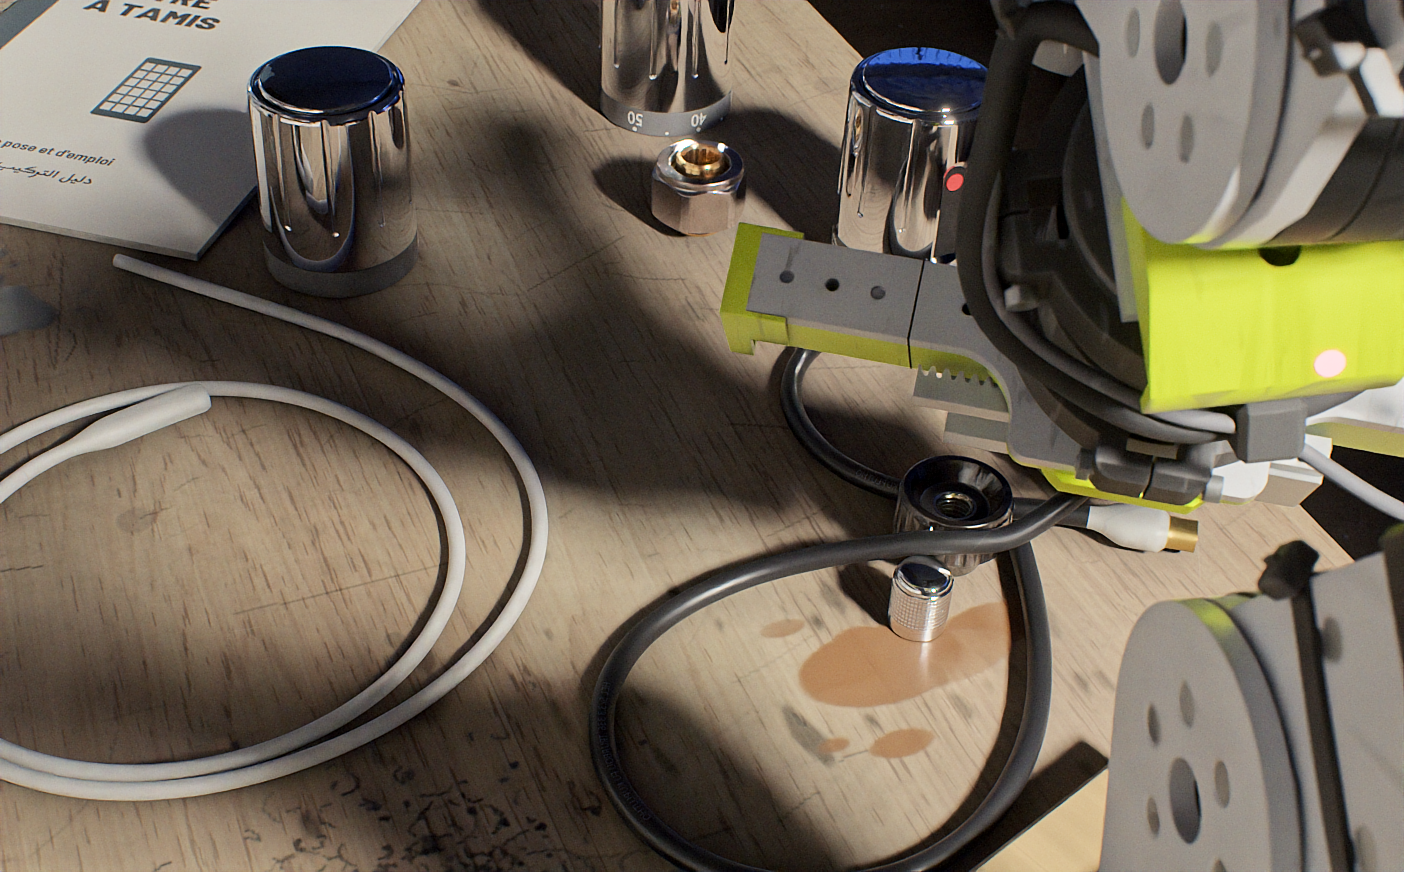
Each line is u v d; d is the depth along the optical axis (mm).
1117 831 291
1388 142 232
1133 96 265
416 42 743
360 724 468
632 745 466
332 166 576
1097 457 357
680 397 574
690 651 492
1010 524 492
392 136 583
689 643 494
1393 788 214
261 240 632
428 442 553
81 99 691
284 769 451
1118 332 306
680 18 664
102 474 537
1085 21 292
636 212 654
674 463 550
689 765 462
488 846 440
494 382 577
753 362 589
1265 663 246
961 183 599
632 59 677
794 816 451
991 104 302
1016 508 528
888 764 464
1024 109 2378
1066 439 396
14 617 492
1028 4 295
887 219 606
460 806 449
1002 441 430
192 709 470
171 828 441
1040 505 492
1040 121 2356
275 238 600
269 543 517
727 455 554
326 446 550
